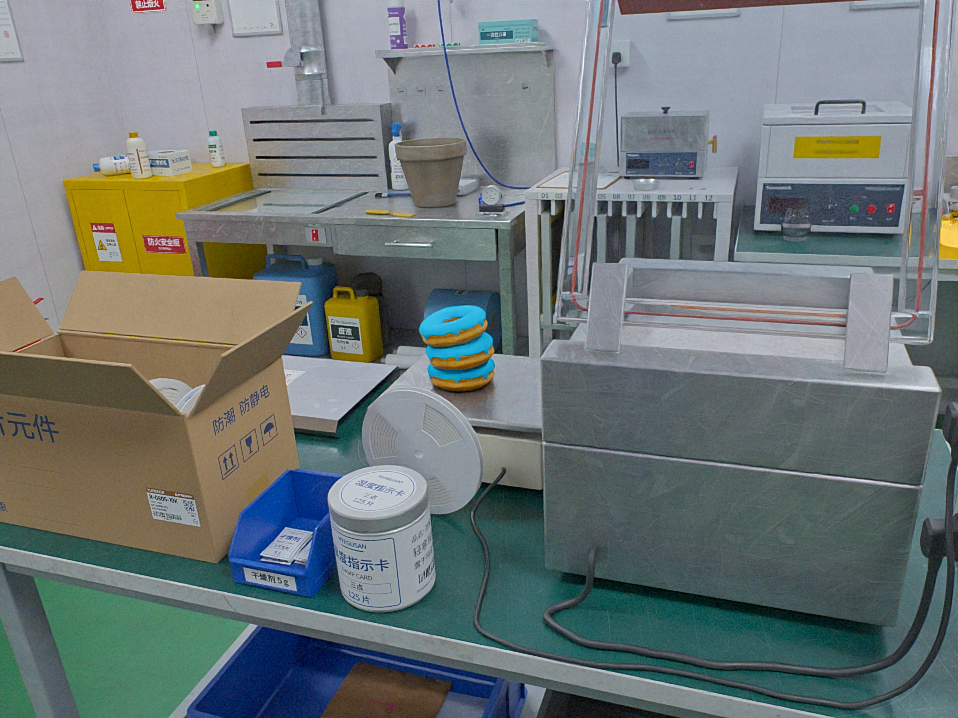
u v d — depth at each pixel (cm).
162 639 191.5
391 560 82.7
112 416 91.0
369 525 80.9
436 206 268.1
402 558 83.2
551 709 125.3
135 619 198.8
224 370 86.4
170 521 94.7
